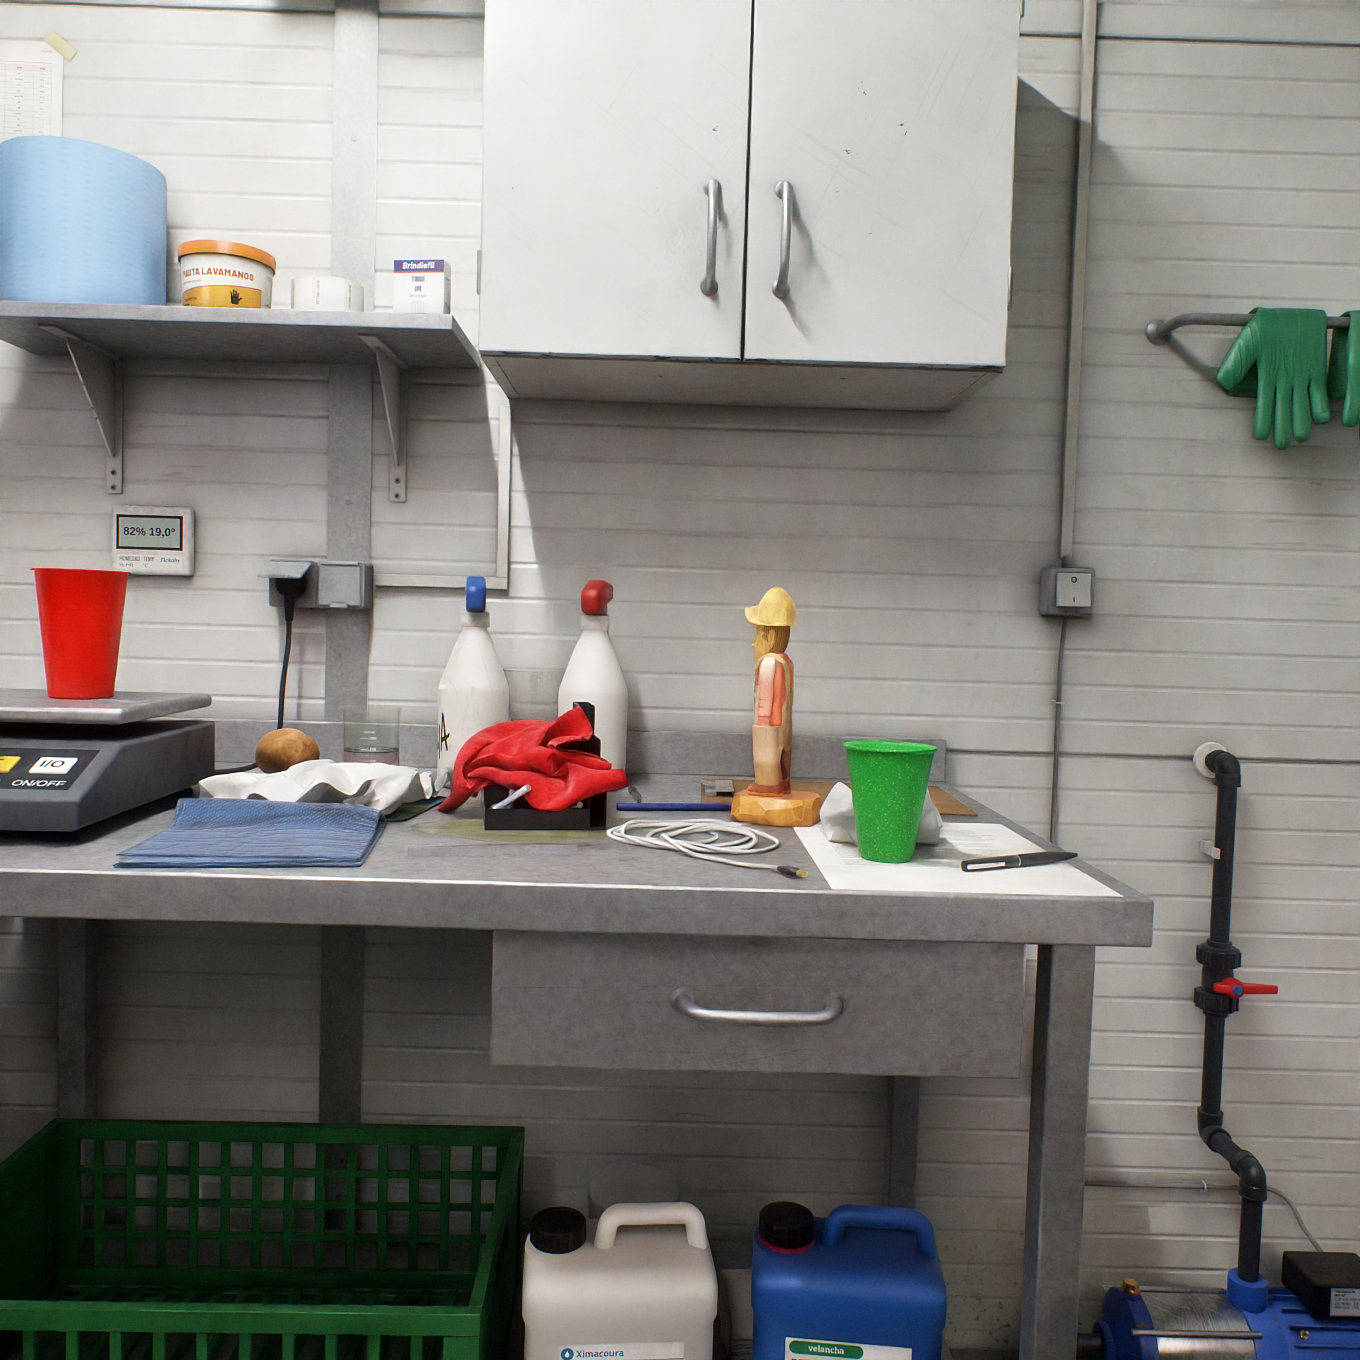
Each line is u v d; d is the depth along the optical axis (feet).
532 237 4.296
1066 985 3.142
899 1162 5.152
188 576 5.238
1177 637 5.280
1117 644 5.280
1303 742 5.307
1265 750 5.308
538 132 4.278
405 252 5.172
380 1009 5.343
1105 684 5.289
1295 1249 5.426
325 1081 5.352
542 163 4.283
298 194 5.159
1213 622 5.278
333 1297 4.723
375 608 5.251
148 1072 5.351
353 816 3.586
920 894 2.997
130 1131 4.705
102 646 3.875
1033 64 5.148
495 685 4.587
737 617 5.263
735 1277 4.826
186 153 5.146
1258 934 5.355
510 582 5.249
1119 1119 5.390
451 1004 5.344
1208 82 5.157
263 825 3.528
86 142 4.530
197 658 5.258
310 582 5.081
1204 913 5.344
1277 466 5.244
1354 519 5.260
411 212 5.164
